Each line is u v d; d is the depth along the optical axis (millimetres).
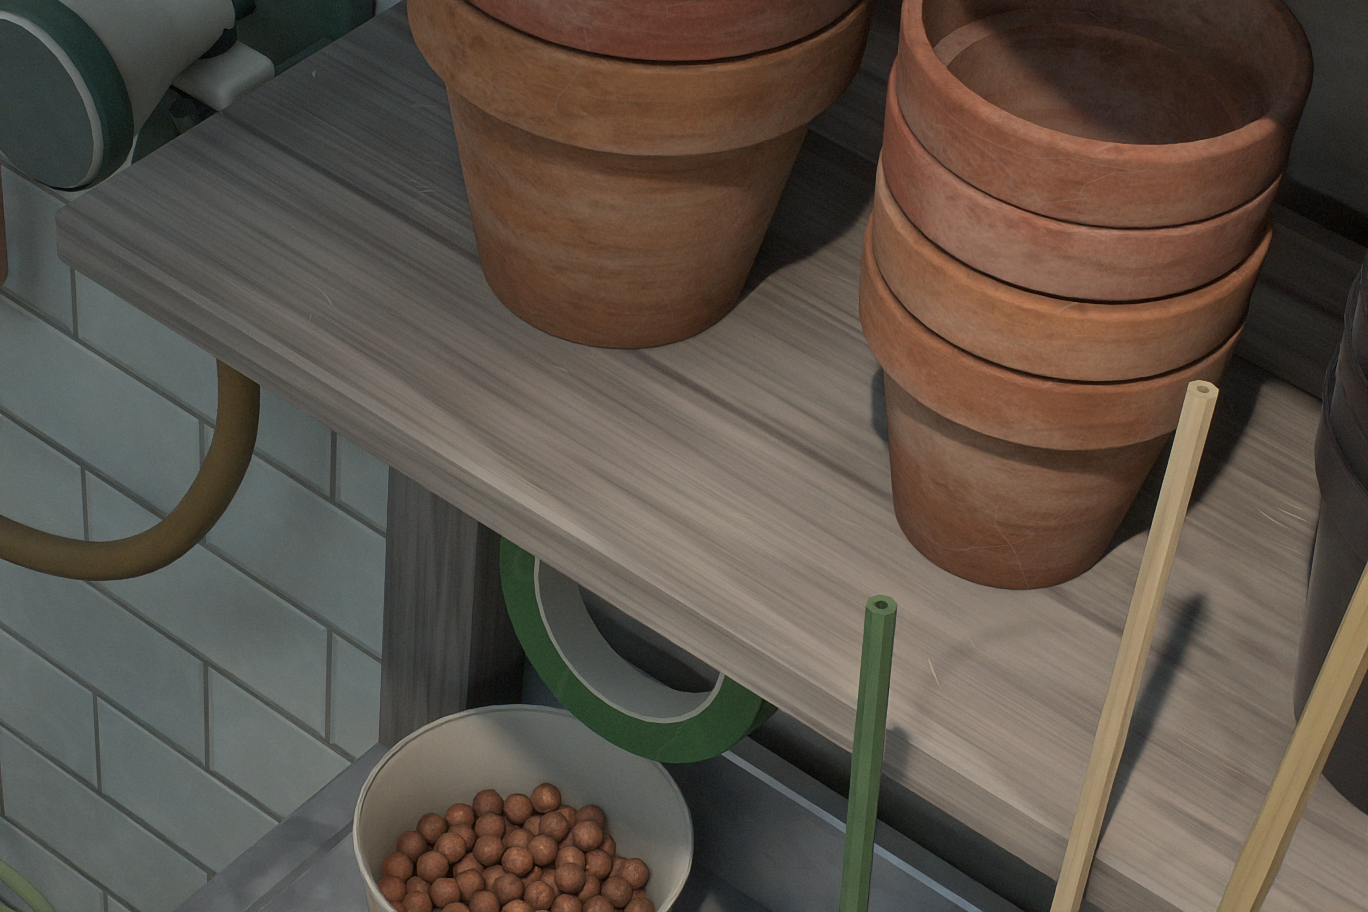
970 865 1173
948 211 745
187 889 1554
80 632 1490
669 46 792
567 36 794
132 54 1034
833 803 1162
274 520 1334
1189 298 752
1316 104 898
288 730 1415
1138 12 795
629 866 1177
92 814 1577
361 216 929
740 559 836
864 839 740
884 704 714
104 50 1019
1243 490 875
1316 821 786
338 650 1354
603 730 1113
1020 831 786
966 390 772
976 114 722
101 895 1617
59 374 1383
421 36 838
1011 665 816
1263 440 891
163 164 939
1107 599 838
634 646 1236
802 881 1186
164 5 1058
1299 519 868
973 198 736
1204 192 726
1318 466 751
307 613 1355
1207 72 783
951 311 760
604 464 859
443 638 1191
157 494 1383
